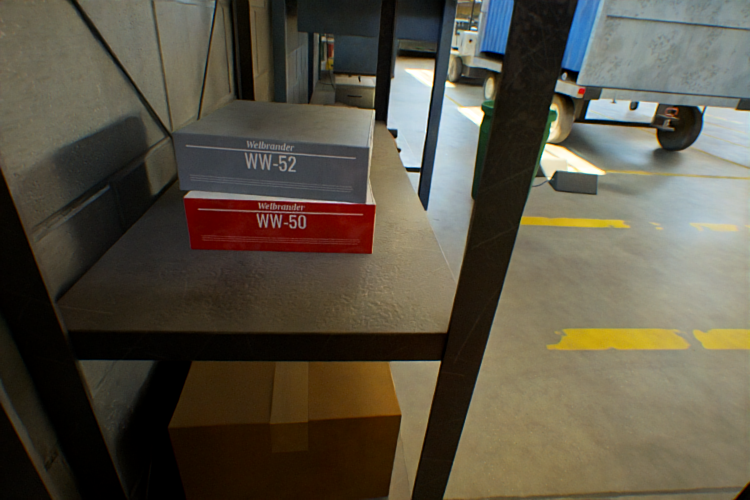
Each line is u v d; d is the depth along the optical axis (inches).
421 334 14.55
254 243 18.47
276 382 22.82
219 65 35.35
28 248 11.55
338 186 17.59
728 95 113.93
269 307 15.18
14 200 10.88
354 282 17.04
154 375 23.92
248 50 40.93
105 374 18.76
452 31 62.28
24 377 13.62
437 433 16.95
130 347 13.85
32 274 11.96
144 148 21.86
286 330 14.15
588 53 105.30
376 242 20.24
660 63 108.30
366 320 14.94
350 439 21.96
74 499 16.50
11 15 12.61
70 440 15.52
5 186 10.65
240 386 22.40
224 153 17.01
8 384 12.94
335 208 17.96
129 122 20.13
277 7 59.00
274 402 21.62
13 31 12.71
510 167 11.47
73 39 15.60
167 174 25.09
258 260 17.99
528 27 9.75
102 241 18.08
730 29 105.43
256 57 51.67
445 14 61.07
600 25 102.02
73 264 16.07
